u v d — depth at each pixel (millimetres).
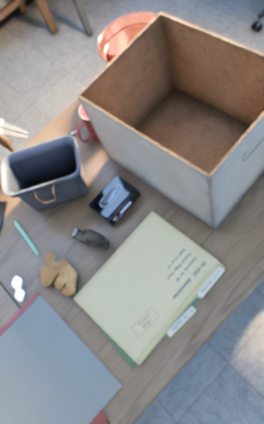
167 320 868
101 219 1027
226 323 1592
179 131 1085
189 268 907
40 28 2671
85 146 1143
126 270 940
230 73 929
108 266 955
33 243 1043
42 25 2680
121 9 2566
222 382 1504
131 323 883
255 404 1448
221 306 865
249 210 946
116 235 998
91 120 951
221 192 821
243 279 880
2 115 2394
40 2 2408
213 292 882
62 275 948
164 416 1499
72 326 922
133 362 857
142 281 919
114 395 837
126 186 1016
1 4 2680
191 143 1060
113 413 822
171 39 986
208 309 869
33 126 2297
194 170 742
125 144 911
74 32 2573
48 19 2515
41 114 2324
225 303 866
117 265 950
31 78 2477
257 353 1519
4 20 2758
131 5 2560
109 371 860
